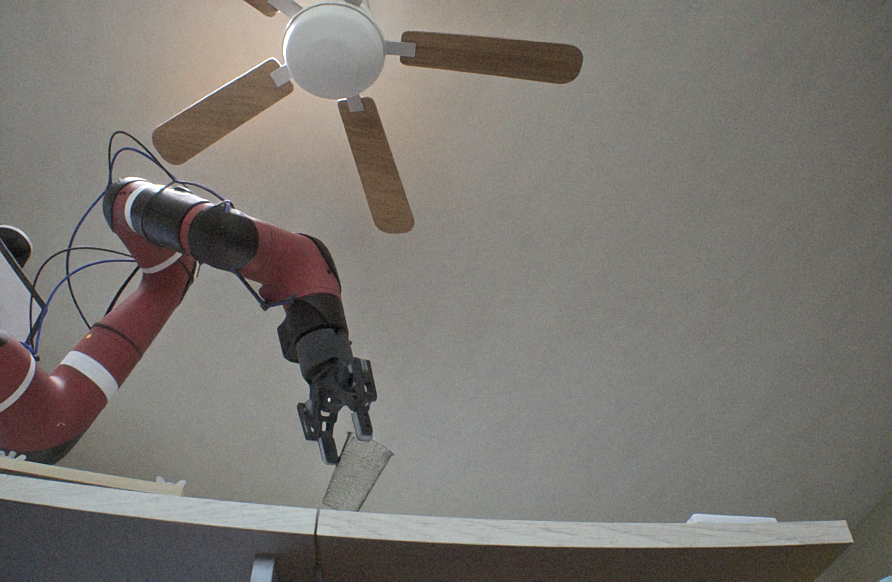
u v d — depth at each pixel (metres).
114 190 1.195
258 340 2.998
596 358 3.076
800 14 2.035
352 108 1.978
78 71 2.158
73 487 0.577
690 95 2.236
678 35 2.099
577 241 2.643
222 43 2.115
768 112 2.270
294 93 2.236
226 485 3.774
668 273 2.749
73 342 3.017
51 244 2.641
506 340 2.997
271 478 3.716
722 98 2.240
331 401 0.942
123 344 1.183
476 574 0.626
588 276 2.759
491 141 2.360
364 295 2.823
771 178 2.447
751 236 2.624
